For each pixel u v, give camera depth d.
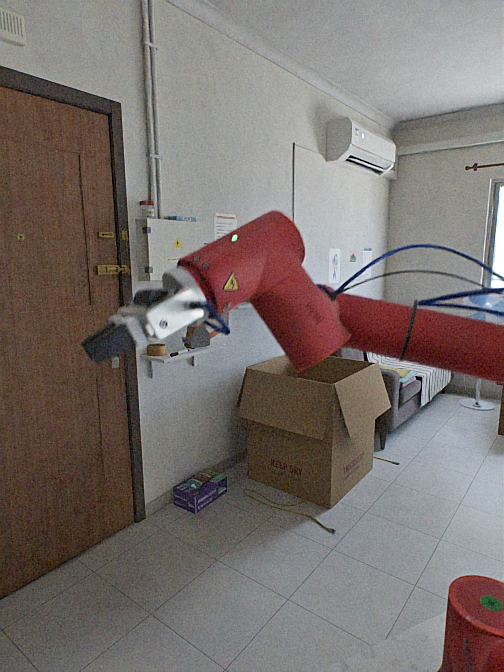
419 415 3.933
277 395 2.549
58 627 1.721
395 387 3.107
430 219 4.466
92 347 0.434
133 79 2.070
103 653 1.607
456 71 3.203
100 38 1.918
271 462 2.711
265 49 2.751
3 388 1.760
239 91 2.654
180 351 2.277
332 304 0.554
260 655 1.595
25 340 1.808
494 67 3.138
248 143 2.772
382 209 4.559
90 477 2.128
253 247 0.497
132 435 2.289
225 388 2.861
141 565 2.061
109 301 2.103
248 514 2.458
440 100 3.812
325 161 3.543
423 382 3.605
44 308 1.856
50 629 1.712
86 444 2.090
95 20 1.891
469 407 4.090
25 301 1.791
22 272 1.769
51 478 1.968
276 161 3.025
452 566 2.040
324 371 3.066
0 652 1.614
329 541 2.223
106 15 1.928
